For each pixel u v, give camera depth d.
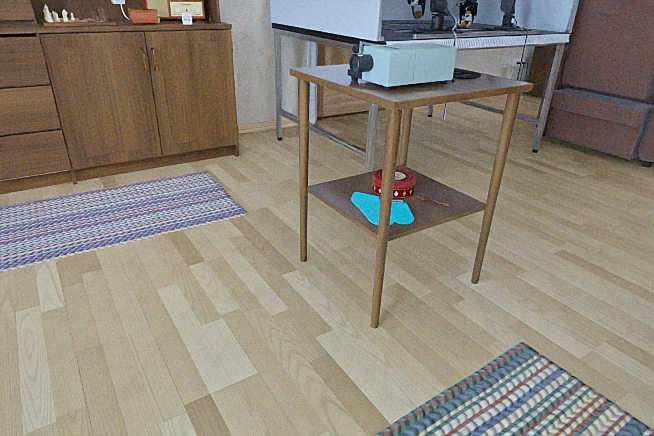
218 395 1.190
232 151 2.827
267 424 1.116
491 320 1.490
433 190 1.636
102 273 1.665
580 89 3.161
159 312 1.479
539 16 2.852
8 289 1.564
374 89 1.201
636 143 2.829
